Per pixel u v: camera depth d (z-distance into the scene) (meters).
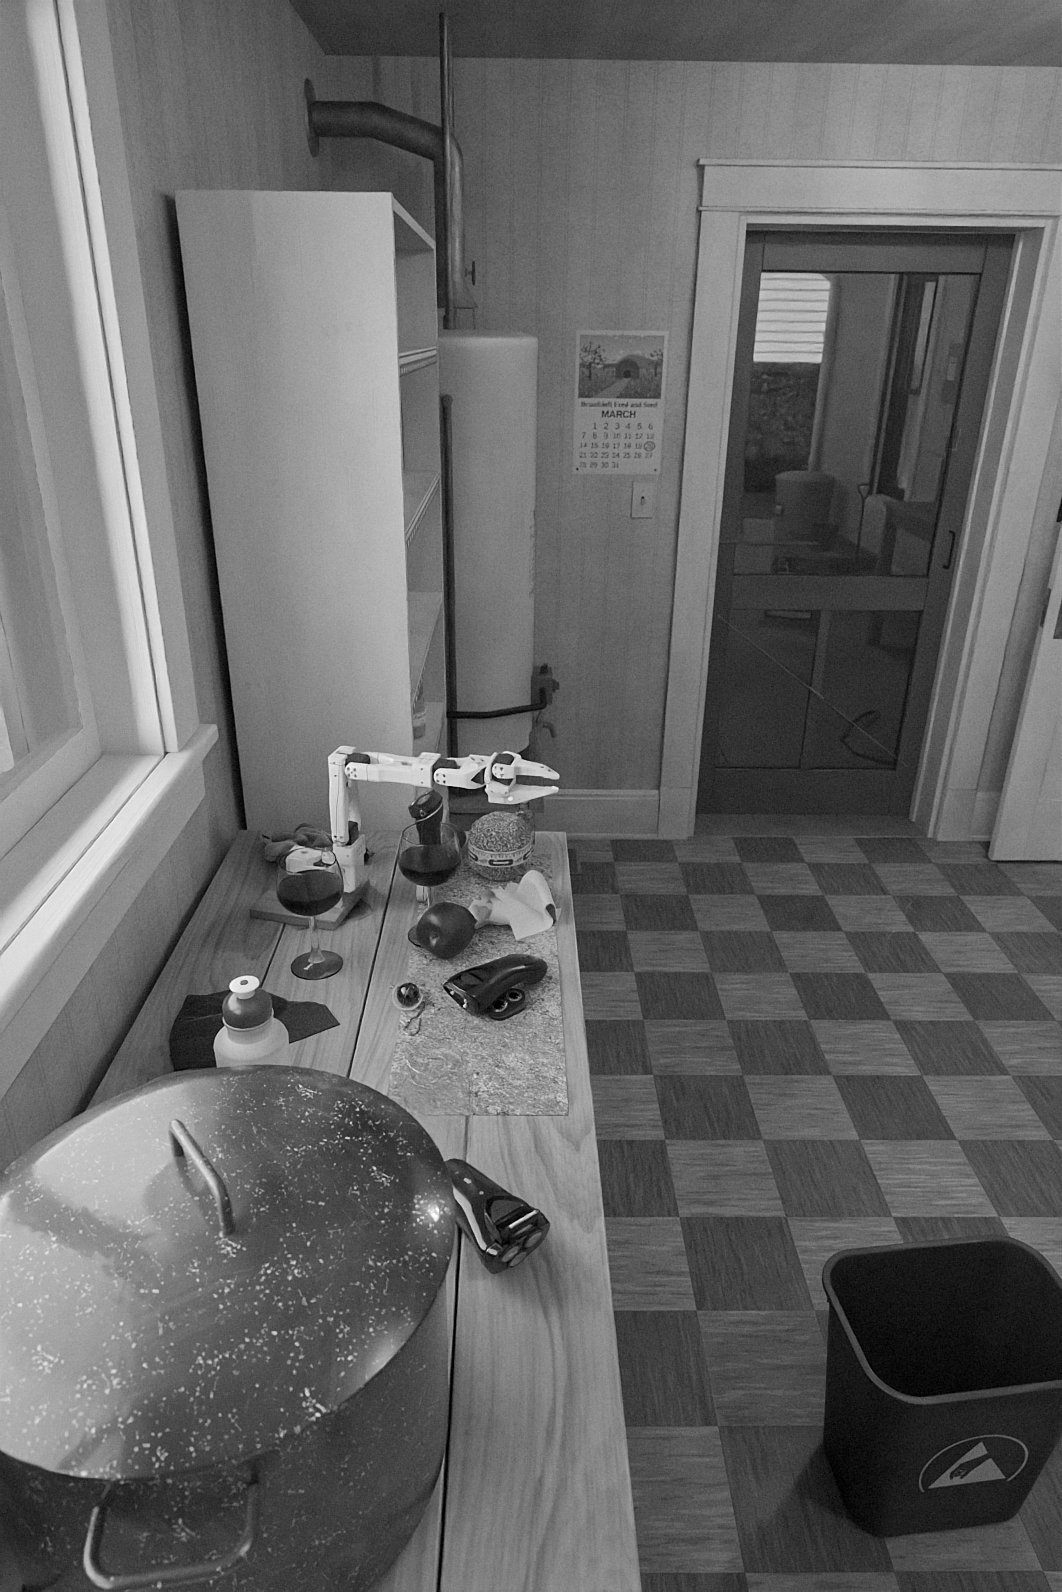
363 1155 0.781
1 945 1.060
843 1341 1.555
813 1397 1.813
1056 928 3.260
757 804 3.960
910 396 3.366
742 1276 2.044
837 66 2.838
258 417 1.634
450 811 3.103
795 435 3.413
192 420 1.666
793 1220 2.175
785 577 3.596
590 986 2.943
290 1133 0.793
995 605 3.454
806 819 3.963
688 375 3.163
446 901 1.640
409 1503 0.747
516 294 3.065
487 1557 0.765
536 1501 0.802
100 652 1.472
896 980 2.988
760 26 2.502
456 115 2.876
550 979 1.446
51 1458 0.590
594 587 3.433
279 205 1.512
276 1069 0.893
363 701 1.834
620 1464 0.829
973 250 3.179
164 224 1.529
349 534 1.711
